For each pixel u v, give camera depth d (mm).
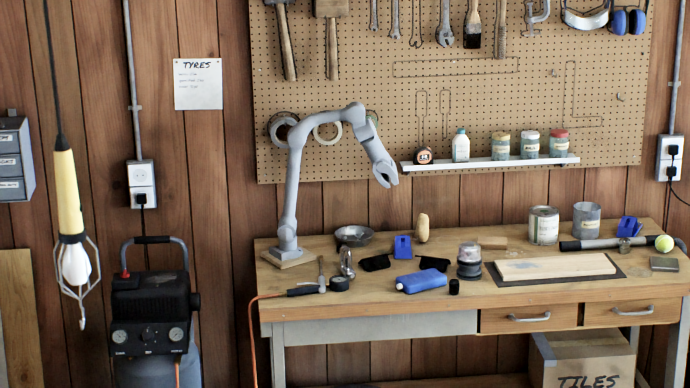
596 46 4242
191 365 4171
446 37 4128
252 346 3969
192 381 4196
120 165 4241
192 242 4386
